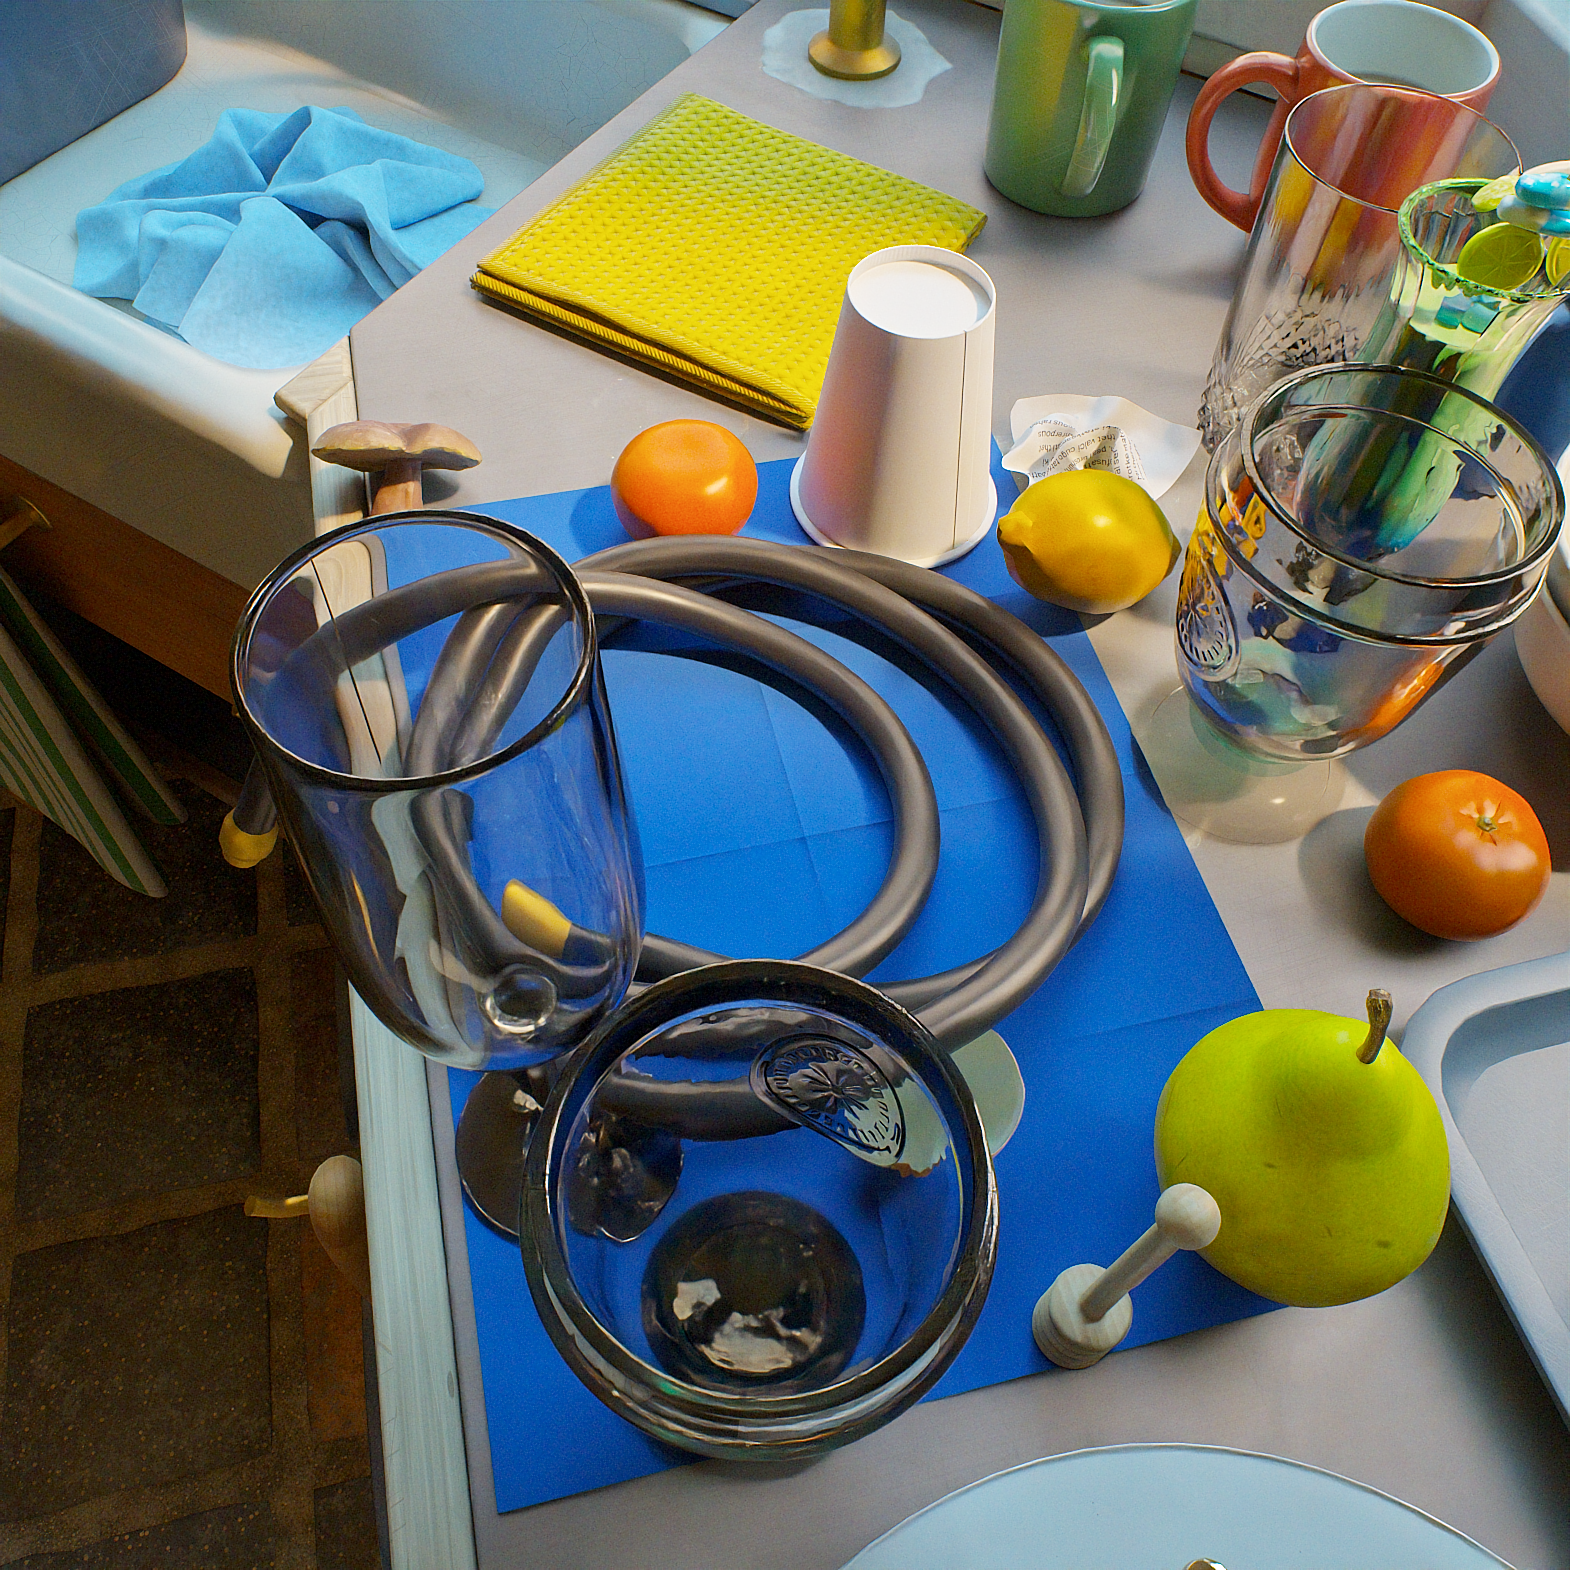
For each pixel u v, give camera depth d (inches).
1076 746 17.35
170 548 26.62
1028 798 16.97
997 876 16.75
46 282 23.40
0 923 57.11
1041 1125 15.00
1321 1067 11.69
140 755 36.47
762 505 20.16
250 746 40.76
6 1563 44.35
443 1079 15.12
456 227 30.97
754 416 21.29
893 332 16.85
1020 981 14.17
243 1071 53.84
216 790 40.07
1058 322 22.80
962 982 14.16
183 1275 49.48
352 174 28.91
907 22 28.06
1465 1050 15.38
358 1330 48.62
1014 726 17.32
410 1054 15.21
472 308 22.53
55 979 55.87
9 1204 50.78
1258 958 16.27
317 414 20.89
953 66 27.17
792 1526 12.79
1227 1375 13.65
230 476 22.69
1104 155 21.93
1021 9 22.07
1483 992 15.15
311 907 57.99
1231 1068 12.74
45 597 43.73
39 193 31.30
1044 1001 15.83
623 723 17.87
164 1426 46.71
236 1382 47.55
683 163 24.37
